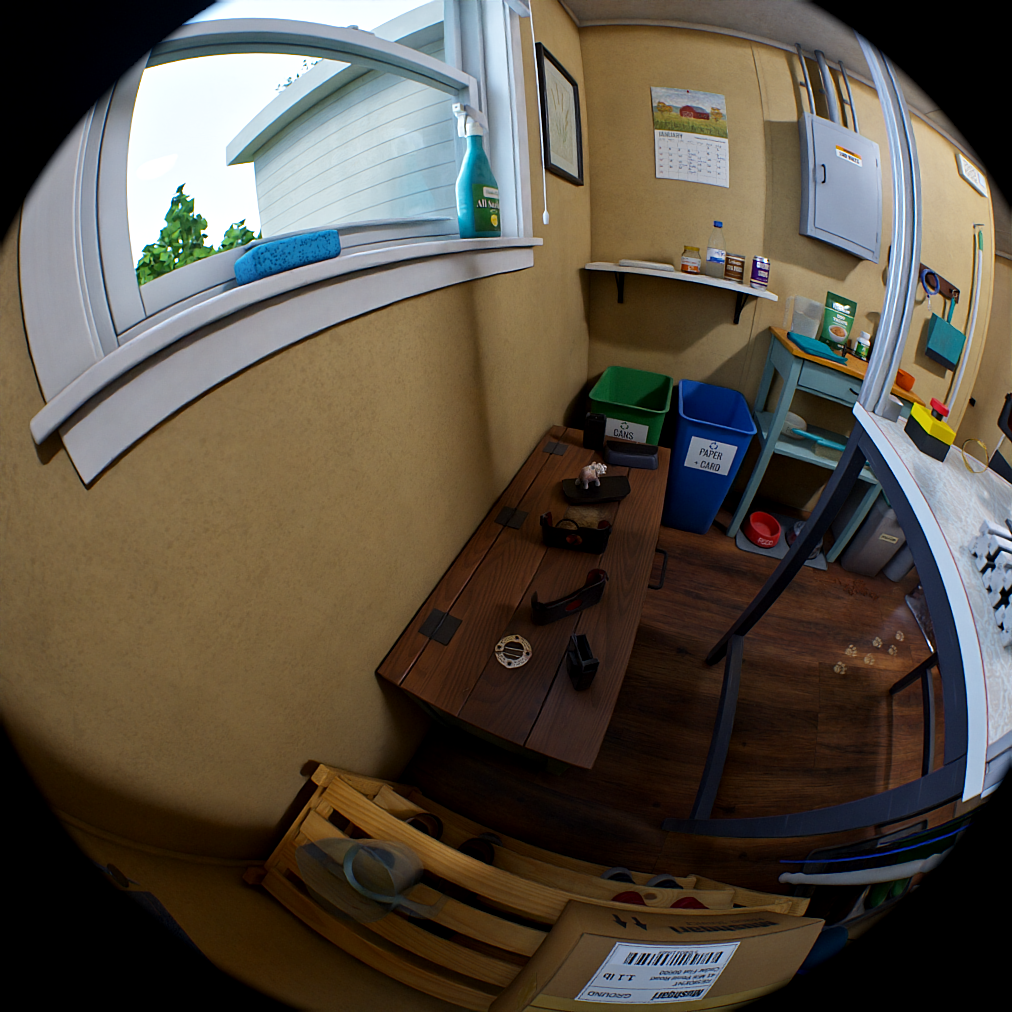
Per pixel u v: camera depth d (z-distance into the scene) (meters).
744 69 0.363
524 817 0.621
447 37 0.285
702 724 0.765
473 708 0.492
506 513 0.846
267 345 0.261
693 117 0.635
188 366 0.192
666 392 1.370
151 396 0.166
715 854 0.437
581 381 1.466
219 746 0.243
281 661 0.353
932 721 0.303
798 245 0.780
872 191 0.396
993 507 0.151
